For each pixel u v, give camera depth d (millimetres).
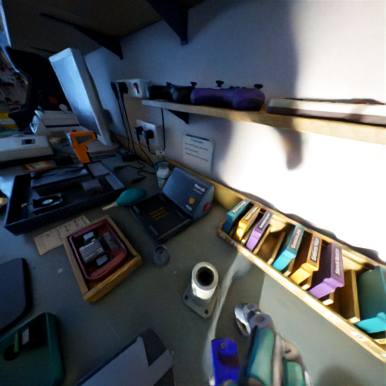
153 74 457
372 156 208
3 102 1559
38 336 177
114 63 596
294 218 331
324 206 278
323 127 149
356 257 250
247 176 372
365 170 219
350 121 159
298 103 181
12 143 599
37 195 411
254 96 205
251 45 251
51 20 394
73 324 197
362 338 195
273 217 334
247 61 265
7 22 443
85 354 175
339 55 190
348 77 193
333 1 177
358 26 172
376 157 206
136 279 251
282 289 256
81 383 129
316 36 197
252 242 284
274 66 242
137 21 367
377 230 238
